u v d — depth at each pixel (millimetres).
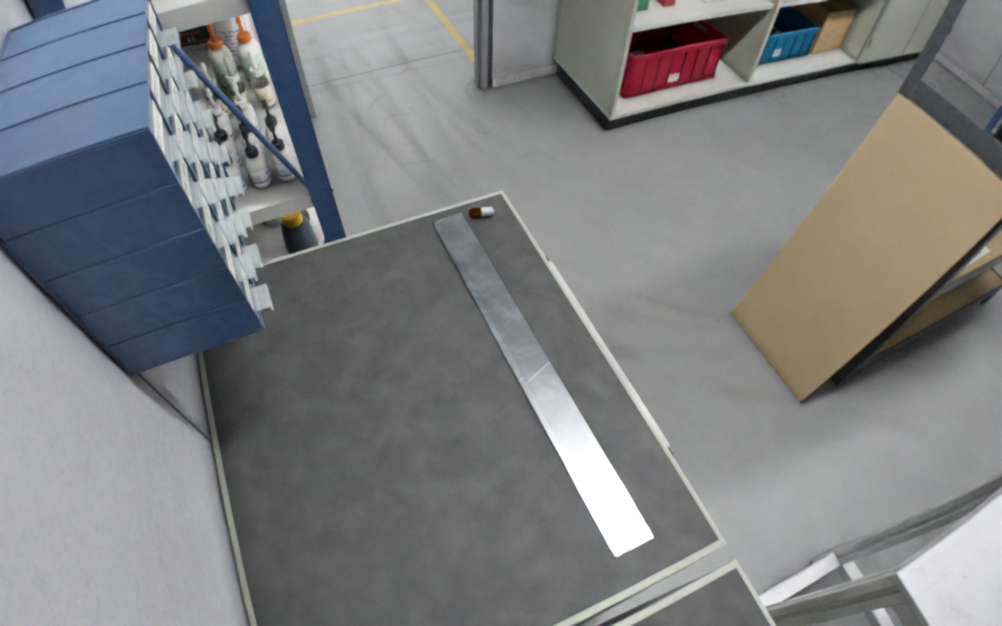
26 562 310
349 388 818
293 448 765
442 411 799
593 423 791
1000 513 680
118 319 510
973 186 1131
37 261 422
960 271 1276
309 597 658
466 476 746
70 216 407
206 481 702
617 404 808
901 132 1254
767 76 2583
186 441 683
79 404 452
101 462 456
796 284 1651
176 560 529
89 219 417
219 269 517
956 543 660
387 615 649
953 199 1180
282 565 678
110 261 455
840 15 2567
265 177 950
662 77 2423
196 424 744
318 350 853
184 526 580
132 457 519
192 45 1220
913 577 639
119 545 433
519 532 707
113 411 513
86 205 406
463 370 837
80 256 439
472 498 730
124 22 477
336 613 649
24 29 484
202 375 829
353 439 774
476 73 2597
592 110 2522
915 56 2979
